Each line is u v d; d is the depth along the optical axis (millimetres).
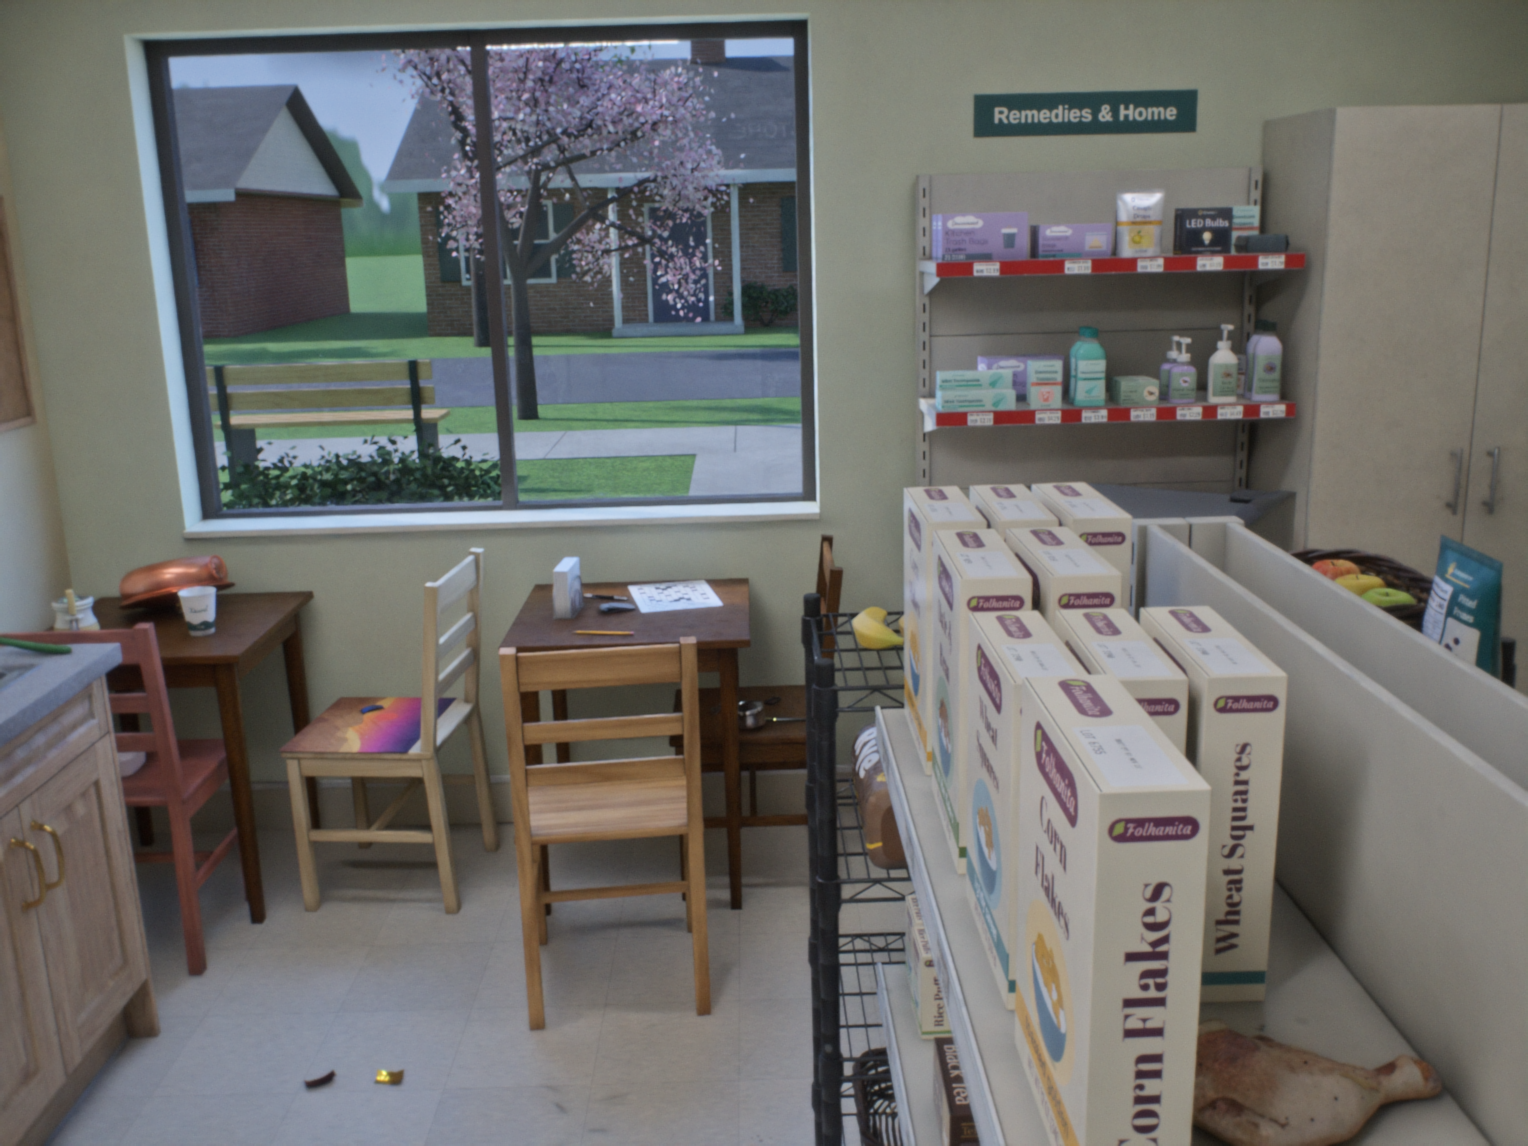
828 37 3614
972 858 1130
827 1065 1772
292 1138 2692
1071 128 3676
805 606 1947
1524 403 3404
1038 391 3475
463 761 4090
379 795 4099
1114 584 1148
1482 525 3478
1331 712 1066
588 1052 2955
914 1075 1487
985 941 1079
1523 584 3518
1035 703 857
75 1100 2799
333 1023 3088
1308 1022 972
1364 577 1809
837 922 1731
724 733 3437
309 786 3986
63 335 3769
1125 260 3370
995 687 1003
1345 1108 831
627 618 3549
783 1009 3099
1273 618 1181
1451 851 884
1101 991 739
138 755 3387
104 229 3702
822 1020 1765
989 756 1037
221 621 3626
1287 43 3634
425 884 3745
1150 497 2773
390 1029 3060
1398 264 3317
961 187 3644
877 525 3935
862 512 3925
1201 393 3701
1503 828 821
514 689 2833
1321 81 3658
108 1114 2778
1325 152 3292
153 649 3094
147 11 3570
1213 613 1090
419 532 3919
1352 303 3338
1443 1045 901
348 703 3842
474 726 3841
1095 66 3641
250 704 4036
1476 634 1469
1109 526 1367
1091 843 728
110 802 2865
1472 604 1476
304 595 3869
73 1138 2704
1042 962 859
